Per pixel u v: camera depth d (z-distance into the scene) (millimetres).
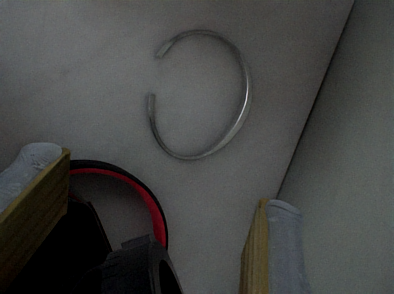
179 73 212
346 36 246
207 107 222
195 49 213
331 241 208
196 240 233
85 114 198
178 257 231
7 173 117
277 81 236
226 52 220
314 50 242
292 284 101
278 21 229
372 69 221
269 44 230
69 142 197
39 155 124
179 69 212
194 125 221
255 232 122
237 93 227
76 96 195
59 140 195
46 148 128
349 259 196
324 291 202
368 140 209
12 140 187
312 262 214
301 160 244
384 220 187
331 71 247
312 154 238
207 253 238
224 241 241
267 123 238
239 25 221
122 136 206
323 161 230
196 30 209
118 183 210
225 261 243
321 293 203
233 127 224
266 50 230
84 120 198
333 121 233
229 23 218
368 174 202
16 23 180
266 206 126
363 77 225
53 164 124
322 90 248
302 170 241
